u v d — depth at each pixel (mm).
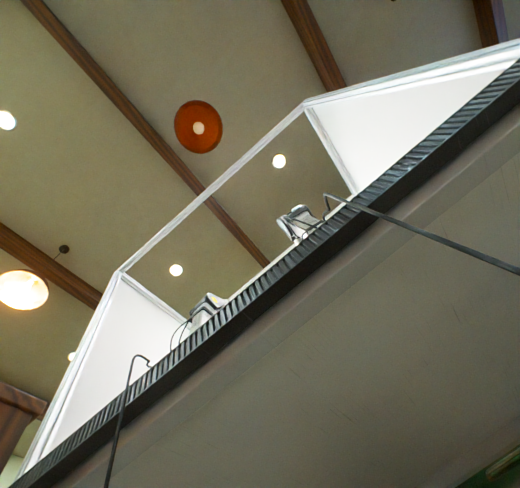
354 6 2281
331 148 1431
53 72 2014
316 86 2461
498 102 370
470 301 560
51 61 1987
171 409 434
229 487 633
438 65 632
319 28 2150
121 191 2443
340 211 426
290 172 2726
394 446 734
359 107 1011
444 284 521
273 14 2176
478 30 2589
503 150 379
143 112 2241
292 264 411
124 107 2067
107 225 2532
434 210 394
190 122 1780
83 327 2891
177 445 533
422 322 552
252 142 2529
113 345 1077
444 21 2488
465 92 636
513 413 820
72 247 2540
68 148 2223
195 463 568
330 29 2308
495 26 2458
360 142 1178
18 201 2293
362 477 764
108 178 2377
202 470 584
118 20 1981
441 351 607
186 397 431
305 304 410
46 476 459
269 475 651
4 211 2299
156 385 433
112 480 531
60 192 2337
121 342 1125
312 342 503
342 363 546
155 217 2602
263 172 2664
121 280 1448
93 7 1924
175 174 2488
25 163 2198
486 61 525
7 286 1886
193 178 2386
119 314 1239
